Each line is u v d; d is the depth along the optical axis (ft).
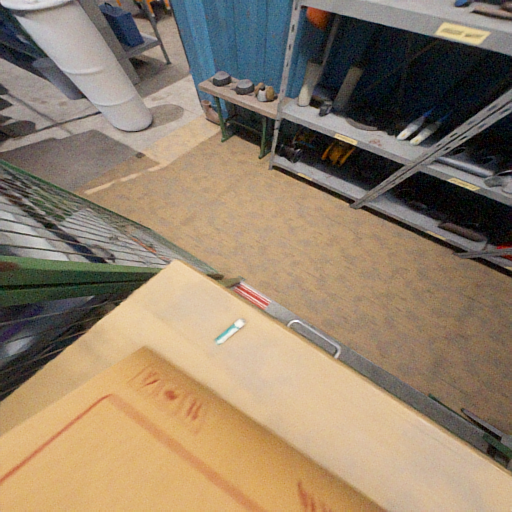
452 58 2.076
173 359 0.498
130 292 1.936
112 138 4.897
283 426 0.444
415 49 2.162
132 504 0.219
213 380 0.480
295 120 2.855
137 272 0.821
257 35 2.952
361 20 2.188
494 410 2.693
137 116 4.607
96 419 0.283
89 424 0.273
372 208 4.020
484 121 1.749
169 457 0.284
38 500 0.190
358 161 3.940
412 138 2.598
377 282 3.410
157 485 0.246
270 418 0.450
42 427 0.244
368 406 0.457
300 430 0.441
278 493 0.313
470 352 2.974
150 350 0.498
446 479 0.408
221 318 0.536
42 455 0.220
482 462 0.418
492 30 1.323
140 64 6.251
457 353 2.970
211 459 0.311
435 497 0.397
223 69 3.729
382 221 3.896
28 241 0.912
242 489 0.292
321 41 2.547
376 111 2.669
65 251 0.659
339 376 0.481
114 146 4.784
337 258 3.591
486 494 0.399
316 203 4.078
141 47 5.443
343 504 0.353
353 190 3.740
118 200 4.140
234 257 3.612
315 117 2.780
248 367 0.490
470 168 2.285
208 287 0.571
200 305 0.551
